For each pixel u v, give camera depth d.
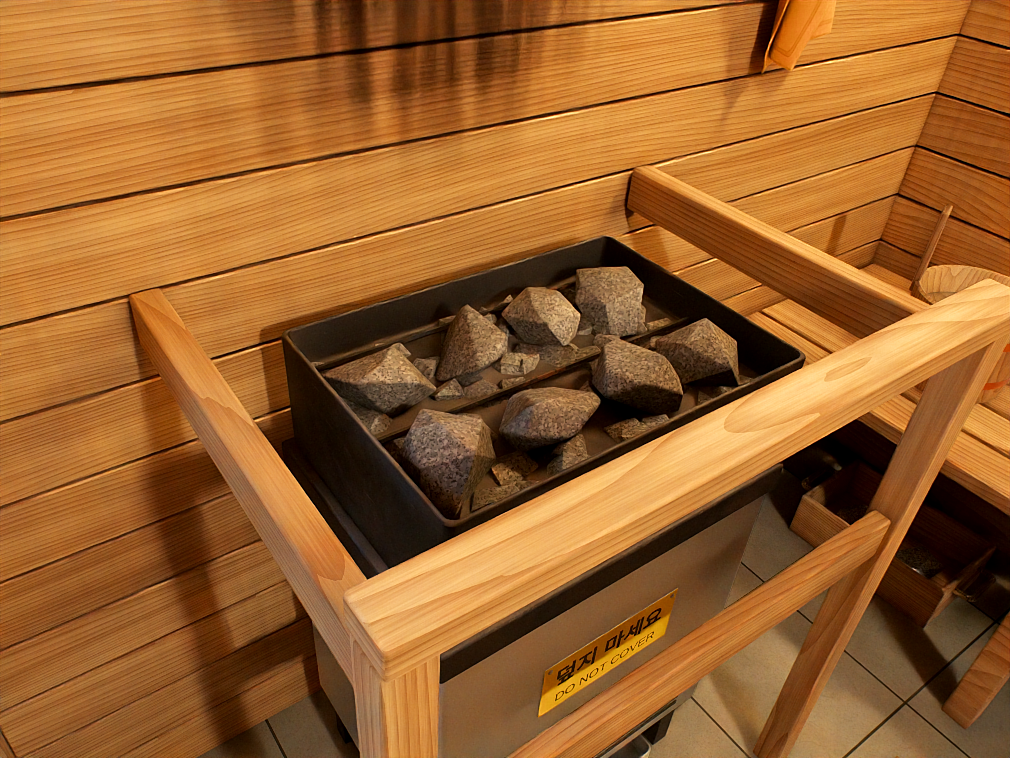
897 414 1.267
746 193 1.294
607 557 0.512
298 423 0.866
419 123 0.866
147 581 0.981
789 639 1.458
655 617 0.955
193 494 0.952
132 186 0.725
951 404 0.823
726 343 0.860
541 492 0.672
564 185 1.056
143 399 0.846
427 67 0.837
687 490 0.531
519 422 0.747
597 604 0.842
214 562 1.030
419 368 0.855
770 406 0.605
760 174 1.289
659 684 0.744
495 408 0.821
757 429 0.583
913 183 1.564
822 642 1.079
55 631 0.939
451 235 0.976
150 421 0.865
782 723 1.199
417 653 0.436
